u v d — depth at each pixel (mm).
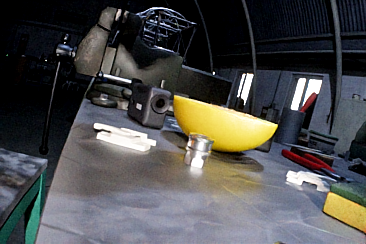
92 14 10236
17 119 3307
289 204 286
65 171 199
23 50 9125
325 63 4730
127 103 676
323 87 4764
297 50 4784
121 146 326
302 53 4760
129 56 700
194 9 8001
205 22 7807
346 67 4358
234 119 378
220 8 6681
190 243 157
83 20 10041
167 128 575
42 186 434
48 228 122
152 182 238
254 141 402
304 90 5250
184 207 206
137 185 221
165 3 9684
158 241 148
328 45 4095
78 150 260
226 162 407
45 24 9310
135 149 332
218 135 401
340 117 3546
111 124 445
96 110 547
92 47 654
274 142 931
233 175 343
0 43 8048
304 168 554
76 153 249
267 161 515
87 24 10263
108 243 130
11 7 8241
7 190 294
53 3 9236
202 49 8554
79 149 264
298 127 923
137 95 546
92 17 10268
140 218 168
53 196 154
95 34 649
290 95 5612
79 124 374
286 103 5665
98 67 675
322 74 4828
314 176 415
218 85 860
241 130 383
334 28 3707
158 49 742
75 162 225
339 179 482
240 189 292
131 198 193
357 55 3730
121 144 327
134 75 719
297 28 4633
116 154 287
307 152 723
